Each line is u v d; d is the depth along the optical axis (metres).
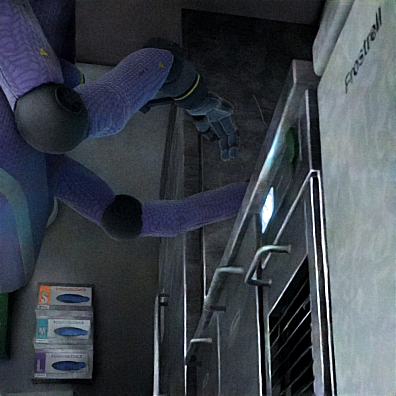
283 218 1.055
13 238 1.085
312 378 0.912
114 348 3.634
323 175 0.878
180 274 2.353
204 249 2.260
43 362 3.453
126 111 1.045
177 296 2.450
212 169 2.340
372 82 0.714
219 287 1.620
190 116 2.373
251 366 1.267
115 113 1.021
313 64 0.917
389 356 0.658
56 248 3.702
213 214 1.508
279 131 1.036
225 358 1.559
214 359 1.736
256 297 1.227
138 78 1.079
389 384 0.657
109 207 1.431
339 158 0.816
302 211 0.947
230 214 1.534
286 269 1.031
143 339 3.681
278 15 3.739
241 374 1.357
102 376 3.583
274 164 1.123
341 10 0.814
